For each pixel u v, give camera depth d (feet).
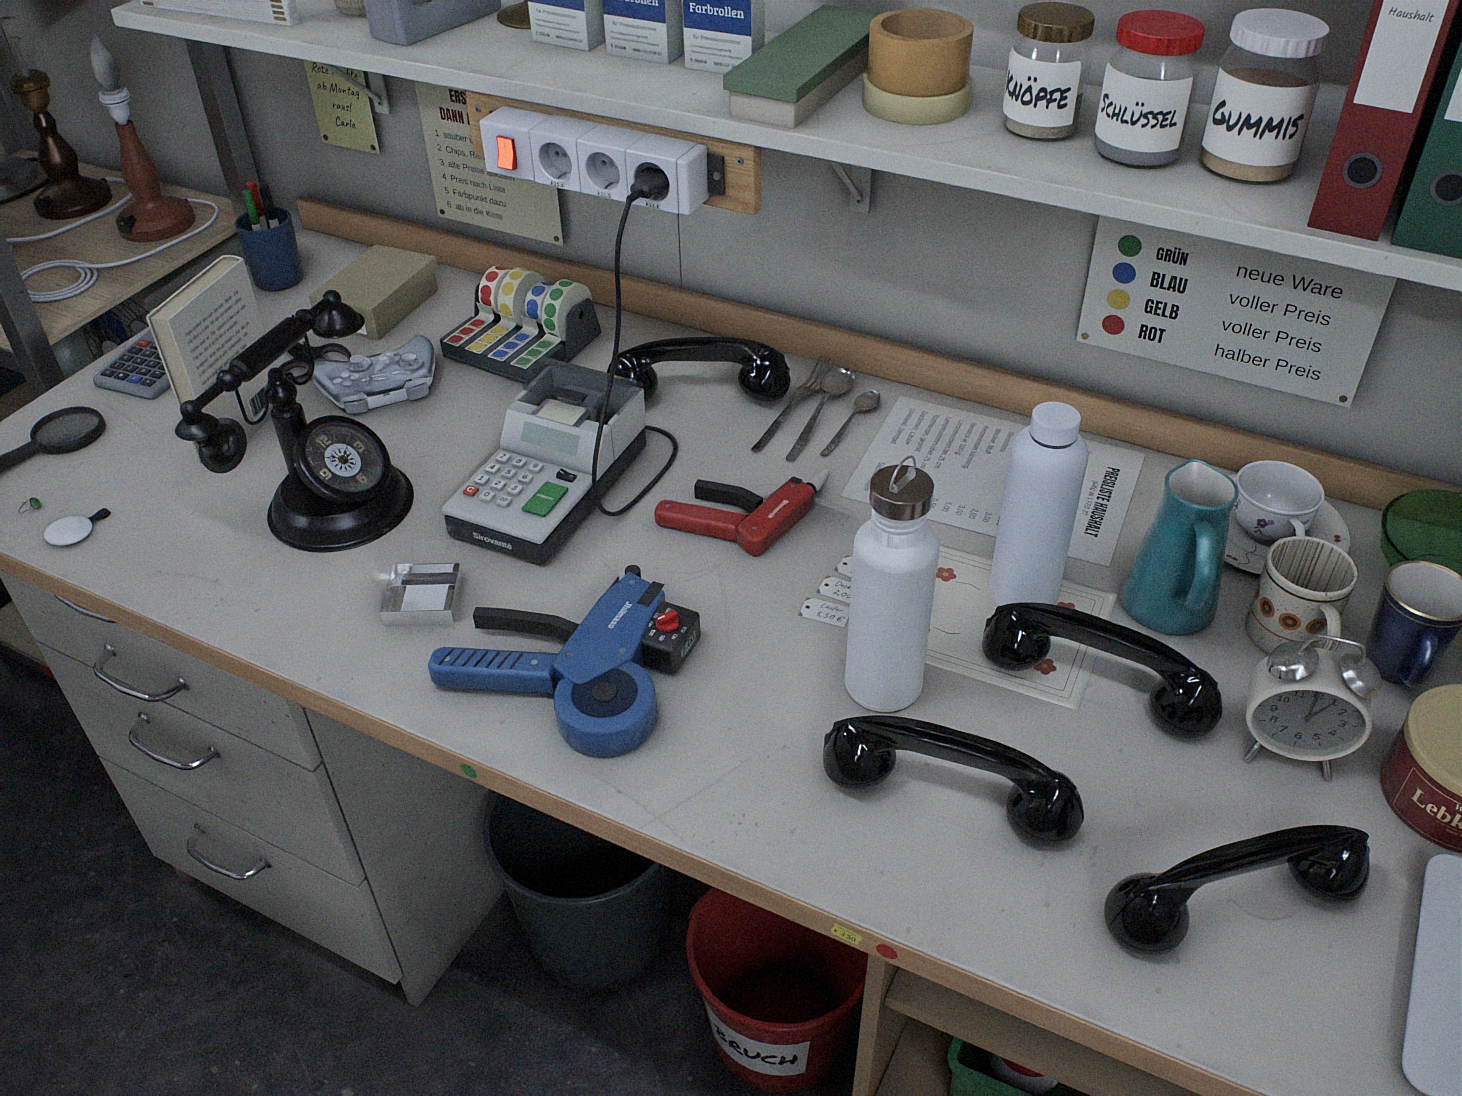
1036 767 3.278
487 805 6.247
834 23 4.096
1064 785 3.277
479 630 4.039
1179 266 4.260
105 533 4.434
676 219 5.181
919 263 4.775
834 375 5.066
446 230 5.834
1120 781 3.542
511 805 6.109
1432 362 4.088
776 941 6.190
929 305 4.868
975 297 4.751
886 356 5.014
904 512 3.268
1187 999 3.037
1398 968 3.083
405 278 5.441
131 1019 6.165
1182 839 3.390
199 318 4.436
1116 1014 3.012
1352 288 4.028
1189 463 3.846
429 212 5.814
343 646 3.993
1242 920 3.198
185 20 4.666
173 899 6.690
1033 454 3.672
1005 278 4.643
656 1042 6.055
